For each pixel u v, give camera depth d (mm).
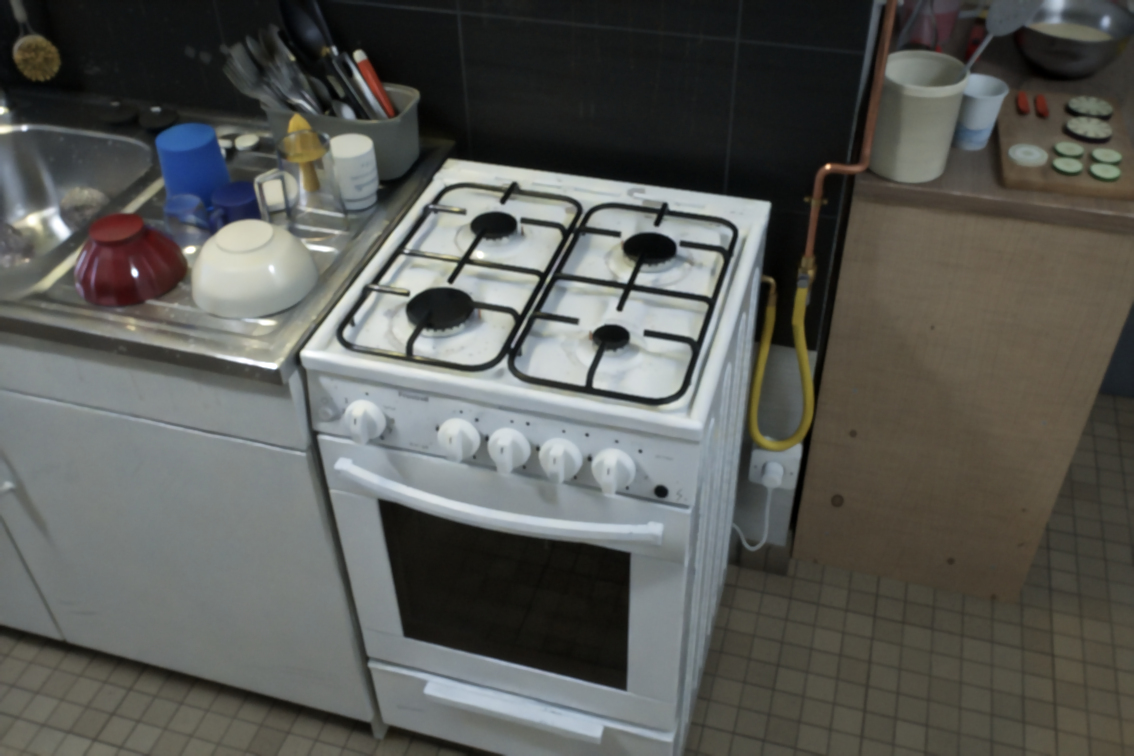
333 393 1349
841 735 1859
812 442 1953
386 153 1586
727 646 2001
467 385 1270
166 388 1402
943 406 1821
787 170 1581
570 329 1365
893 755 1830
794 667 1964
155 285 1409
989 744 1841
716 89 1534
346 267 1446
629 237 1480
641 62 1541
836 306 1758
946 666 1960
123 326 1356
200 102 1812
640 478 1277
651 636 1454
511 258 1489
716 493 1544
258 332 1354
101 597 1799
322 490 1474
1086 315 1640
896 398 1838
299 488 1454
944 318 1714
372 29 1632
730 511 1882
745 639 2013
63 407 1494
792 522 2136
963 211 1592
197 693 1946
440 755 1844
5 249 1693
